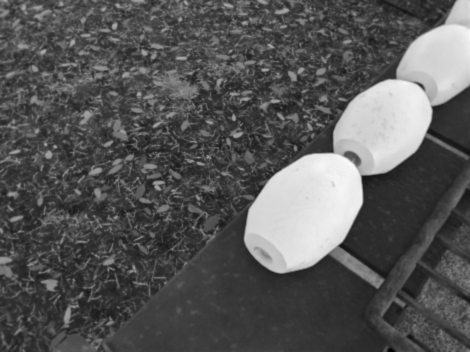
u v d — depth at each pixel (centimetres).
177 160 111.9
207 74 132.8
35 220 99.1
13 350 82.1
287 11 155.3
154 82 129.3
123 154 112.1
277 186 37.7
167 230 99.4
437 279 39.4
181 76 131.6
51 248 95.1
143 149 113.5
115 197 104.0
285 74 134.8
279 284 40.4
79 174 107.5
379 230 44.5
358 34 149.8
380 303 37.1
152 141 115.3
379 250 43.1
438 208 43.6
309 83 132.9
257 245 36.8
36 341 83.3
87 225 99.0
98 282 91.0
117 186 106.0
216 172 110.2
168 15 150.5
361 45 146.1
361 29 151.7
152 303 38.6
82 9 150.0
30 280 90.5
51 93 124.2
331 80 134.3
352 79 135.1
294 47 143.4
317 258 37.0
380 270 41.8
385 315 39.1
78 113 120.0
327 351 36.9
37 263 92.8
